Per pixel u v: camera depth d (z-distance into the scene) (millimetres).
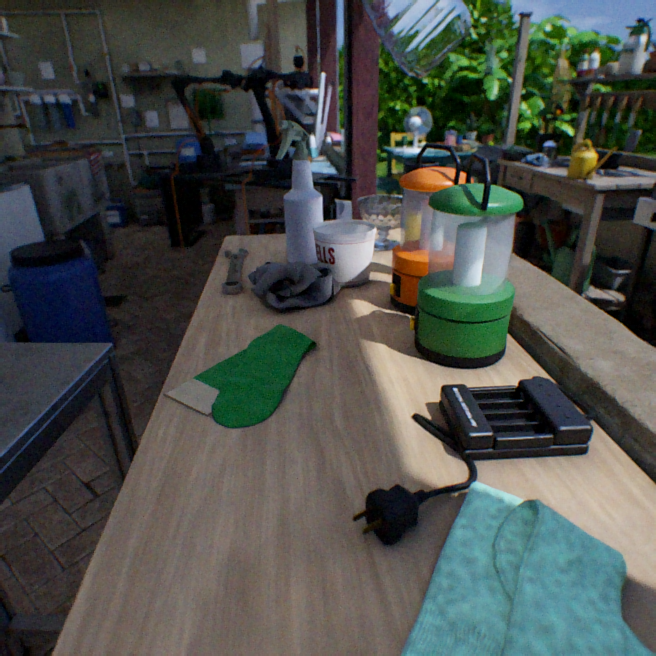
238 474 413
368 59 2026
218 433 465
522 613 277
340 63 9584
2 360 732
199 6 4893
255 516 370
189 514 374
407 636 285
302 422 477
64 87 5105
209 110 5077
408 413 487
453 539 333
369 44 2002
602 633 268
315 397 517
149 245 4546
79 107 5201
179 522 367
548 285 722
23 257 2213
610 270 2637
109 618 299
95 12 4814
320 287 739
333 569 327
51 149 4994
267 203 2419
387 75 9621
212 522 366
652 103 2556
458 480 400
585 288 2643
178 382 552
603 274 2714
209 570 328
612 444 436
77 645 285
